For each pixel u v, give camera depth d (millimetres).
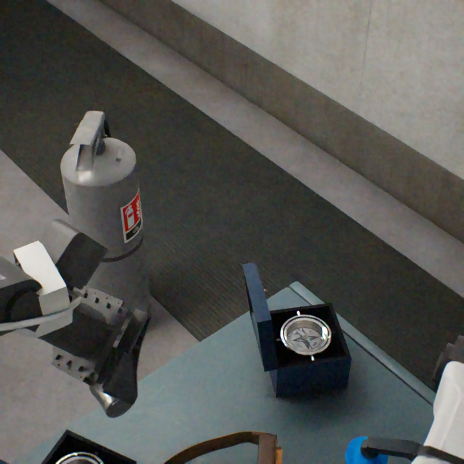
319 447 1090
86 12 3994
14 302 799
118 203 2179
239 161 3142
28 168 3115
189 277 2701
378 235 2851
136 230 2295
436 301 2622
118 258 2298
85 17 3959
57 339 903
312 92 3096
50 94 3478
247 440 1056
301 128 3248
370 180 3057
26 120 3339
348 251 2788
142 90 3494
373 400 1144
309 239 2833
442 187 2779
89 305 974
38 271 846
